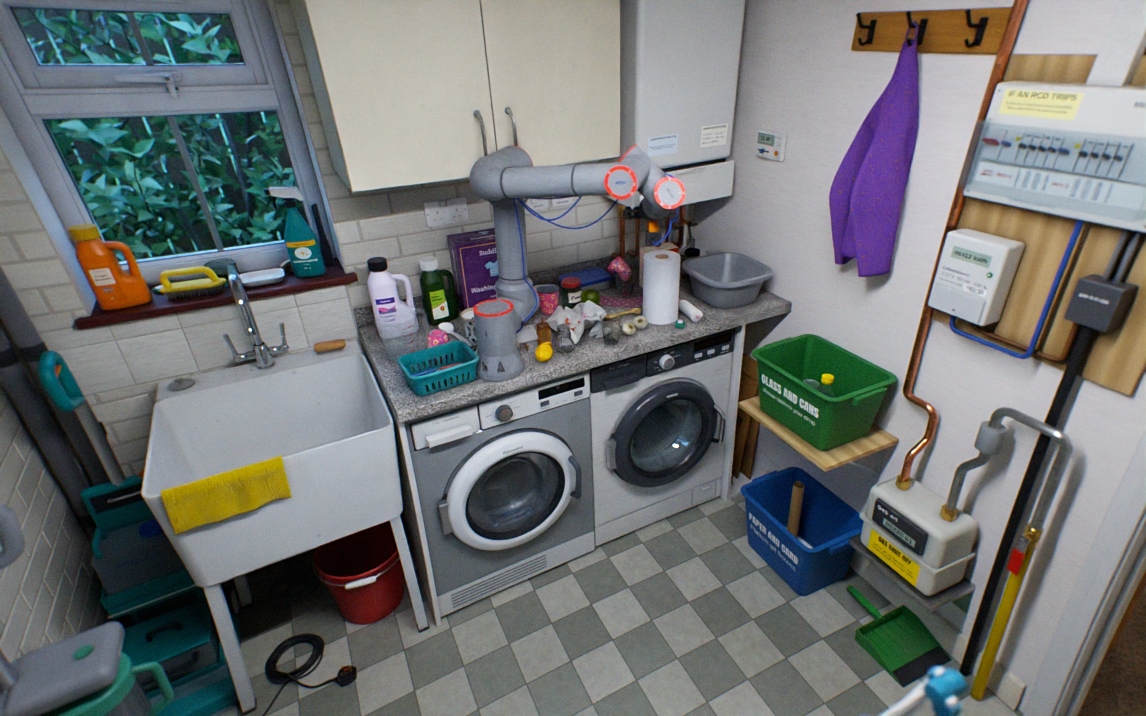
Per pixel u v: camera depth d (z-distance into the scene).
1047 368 1.628
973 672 2.059
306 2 1.558
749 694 1.998
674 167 2.266
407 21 1.662
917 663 2.083
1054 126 1.429
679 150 2.222
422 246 2.235
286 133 2.074
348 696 2.038
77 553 2.066
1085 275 1.495
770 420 2.163
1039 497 1.734
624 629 2.189
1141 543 1.601
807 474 2.460
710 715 1.946
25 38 1.776
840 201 1.882
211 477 1.619
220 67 1.951
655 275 2.117
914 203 1.817
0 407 1.853
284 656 2.168
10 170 1.710
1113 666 2.104
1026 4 1.493
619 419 2.265
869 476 2.222
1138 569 1.634
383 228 2.150
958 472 1.795
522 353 2.047
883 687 2.022
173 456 1.908
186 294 2.028
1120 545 1.595
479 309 1.854
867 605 2.201
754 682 2.029
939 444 1.945
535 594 2.321
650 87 2.073
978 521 1.907
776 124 2.196
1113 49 1.348
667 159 2.215
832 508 2.366
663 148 2.188
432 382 1.829
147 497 1.581
